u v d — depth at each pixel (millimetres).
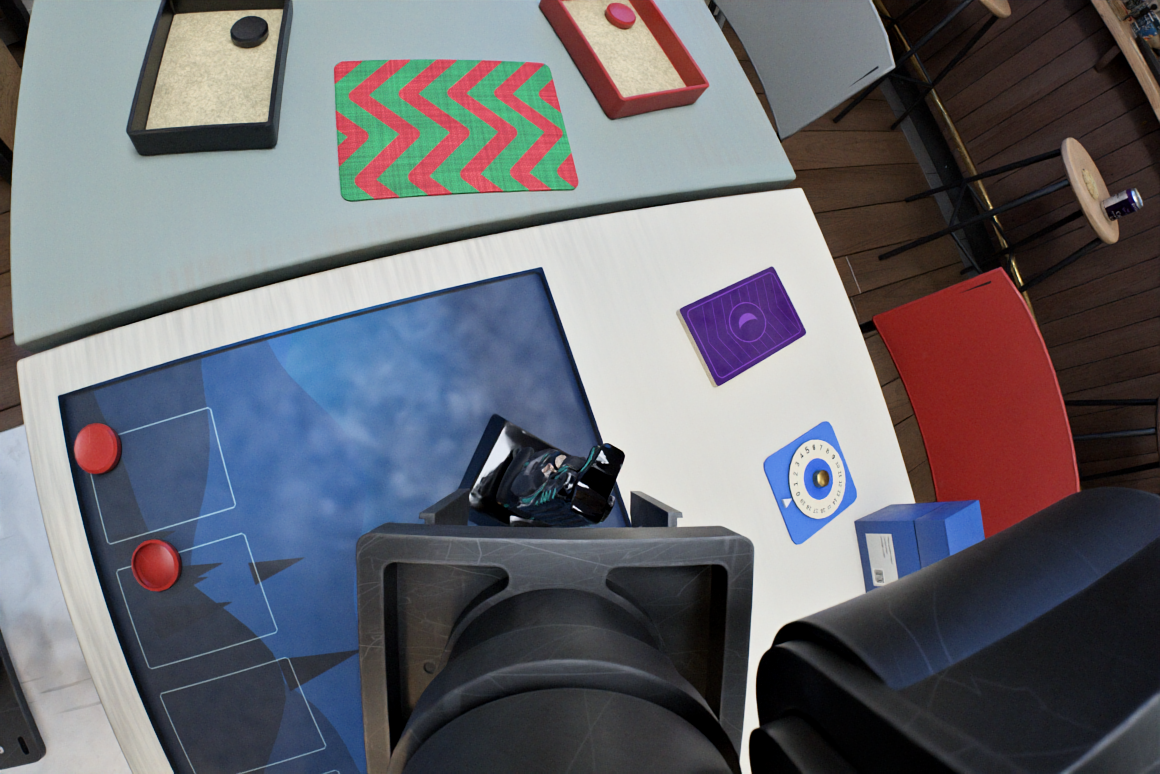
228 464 310
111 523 275
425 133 401
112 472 282
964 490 667
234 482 309
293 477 322
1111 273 1438
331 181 371
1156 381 1316
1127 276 1349
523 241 411
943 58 1737
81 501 271
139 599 272
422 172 393
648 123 479
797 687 62
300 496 321
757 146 522
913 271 1717
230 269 335
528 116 435
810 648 60
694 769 56
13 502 308
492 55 441
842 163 1708
